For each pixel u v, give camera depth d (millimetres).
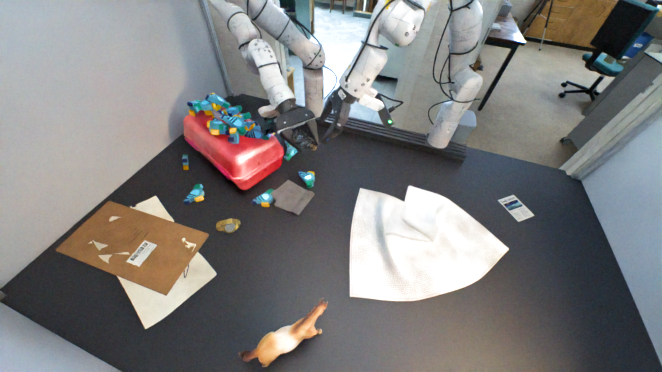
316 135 744
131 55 841
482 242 832
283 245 799
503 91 3026
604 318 689
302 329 535
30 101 634
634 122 1276
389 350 622
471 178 1032
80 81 726
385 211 872
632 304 716
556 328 668
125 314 648
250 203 902
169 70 994
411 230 844
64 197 767
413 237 821
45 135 683
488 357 619
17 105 613
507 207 938
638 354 632
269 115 749
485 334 653
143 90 915
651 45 3820
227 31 1702
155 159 1029
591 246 841
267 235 820
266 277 730
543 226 888
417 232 837
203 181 961
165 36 938
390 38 510
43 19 615
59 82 680
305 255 780
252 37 731
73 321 631
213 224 838
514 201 959
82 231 795
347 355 611
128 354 592
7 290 670
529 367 607
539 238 854
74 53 694
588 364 615
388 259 761
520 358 620
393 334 646
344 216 882
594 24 3816
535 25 4073
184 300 677
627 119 1310
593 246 841
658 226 716
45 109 667
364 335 642
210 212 869
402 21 477
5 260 669
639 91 1750
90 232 794
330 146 1128
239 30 706
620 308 708
